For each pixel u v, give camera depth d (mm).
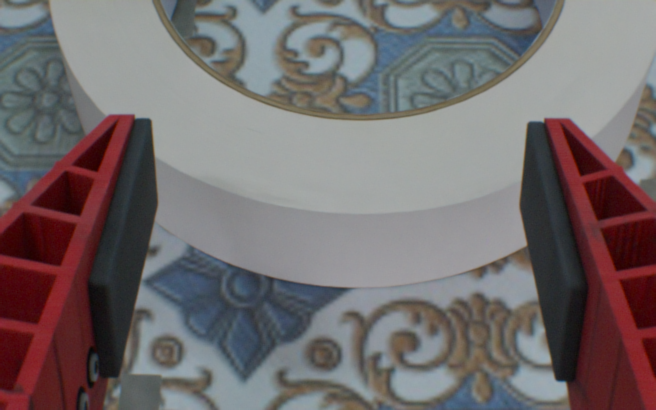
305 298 173
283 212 160
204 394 165
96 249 121
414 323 171
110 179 128
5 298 115
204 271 176
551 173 133
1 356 105
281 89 193
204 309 172
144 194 138
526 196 143
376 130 165
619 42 173
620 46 173
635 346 101
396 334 170
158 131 165
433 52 197
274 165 162
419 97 192
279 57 196
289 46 198
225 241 171
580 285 116
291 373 167
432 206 159
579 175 129
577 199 124
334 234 162
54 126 189
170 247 178
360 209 158
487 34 199
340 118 166
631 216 121
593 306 114
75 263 113
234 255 173
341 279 172
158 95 168
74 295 111
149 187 142
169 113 167
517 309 172
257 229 165
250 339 170
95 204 123
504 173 161
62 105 192
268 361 168
